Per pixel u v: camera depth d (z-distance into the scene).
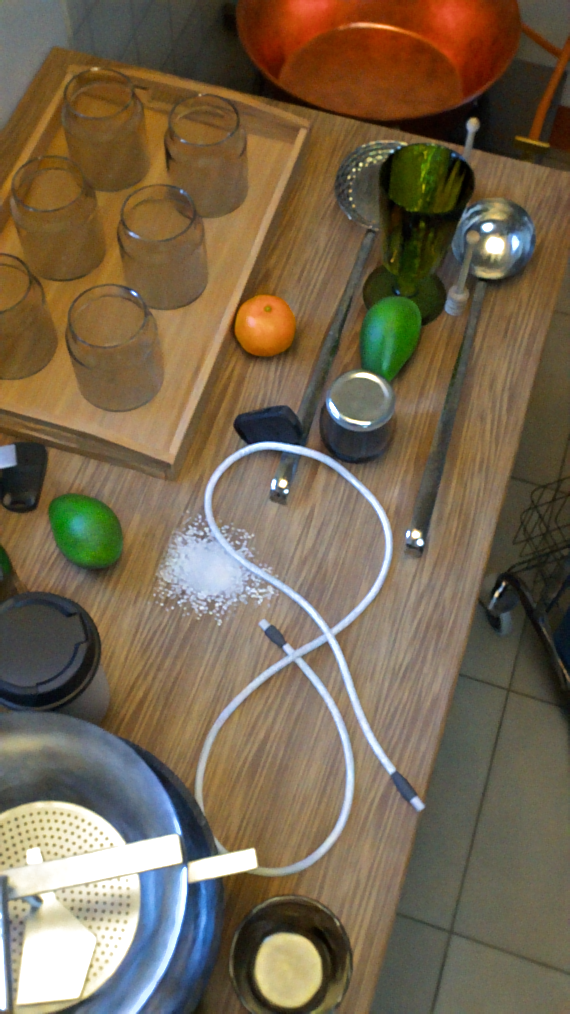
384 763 0.866
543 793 1.714
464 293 1.056
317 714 0.891
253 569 0.942
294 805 0.858
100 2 1.323
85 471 0.993
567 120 2.260
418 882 1.652
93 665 0.780
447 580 0.946
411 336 1.009
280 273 1.098
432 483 0.962
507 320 1.074
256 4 1.493
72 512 0.911
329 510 0.977
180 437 0.972
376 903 0.825
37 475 0.974
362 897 0.827
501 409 1.026
